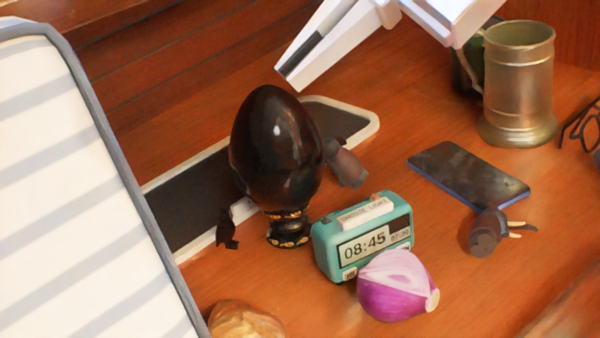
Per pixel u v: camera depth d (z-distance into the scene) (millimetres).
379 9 404
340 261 741
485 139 955
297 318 729
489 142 950
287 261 806
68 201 274
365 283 676
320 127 1042
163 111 1161
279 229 822
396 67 1183
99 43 1061
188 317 310
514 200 835
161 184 967
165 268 304
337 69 1206
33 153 267
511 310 700
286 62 416
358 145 994
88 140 283
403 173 922
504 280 736
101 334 279
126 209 292
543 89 904
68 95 279
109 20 1067
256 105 738
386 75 1163
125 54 1095
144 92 1137
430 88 1106
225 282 789
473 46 1028
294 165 745
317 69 424
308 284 769
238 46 1254
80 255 276
